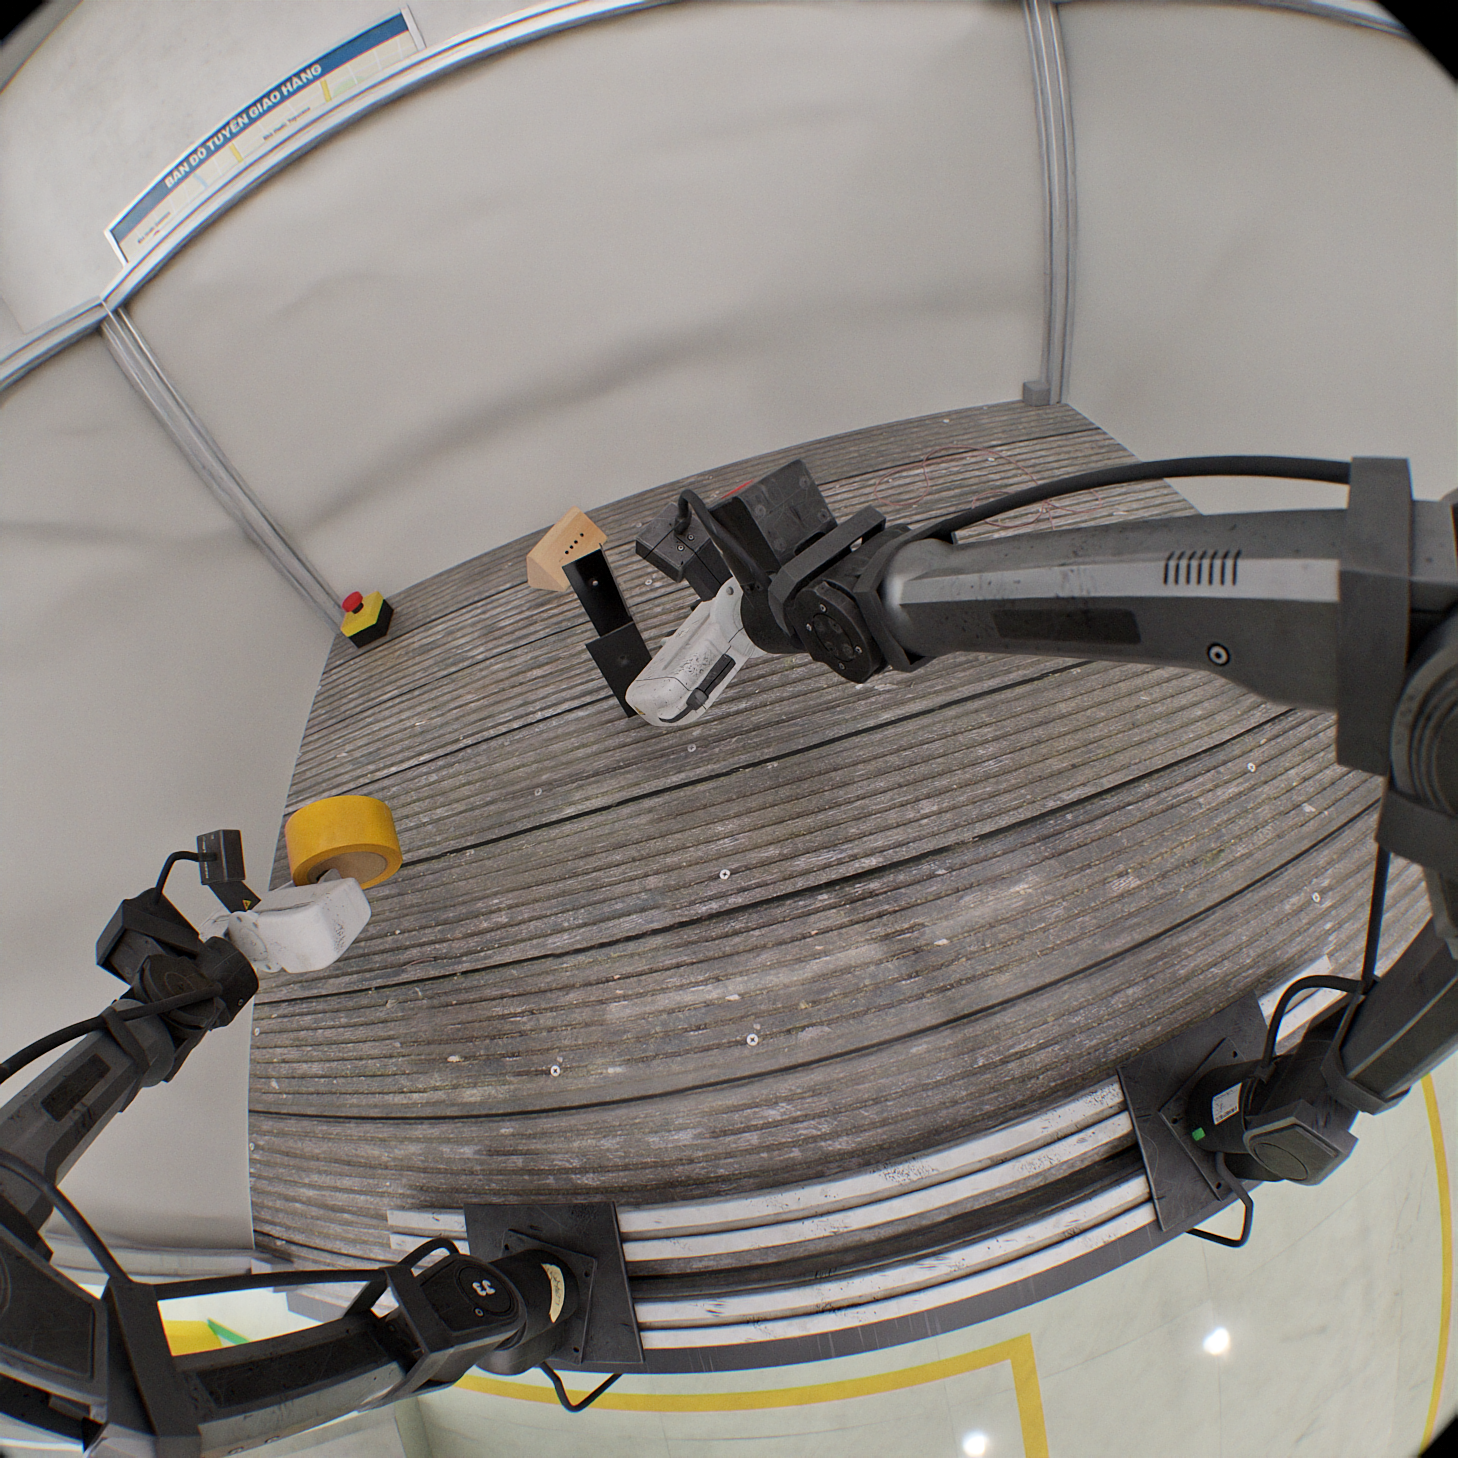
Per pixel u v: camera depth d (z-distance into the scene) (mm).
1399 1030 92
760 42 368
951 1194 304
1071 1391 537
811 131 482
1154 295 498
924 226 602
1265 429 434
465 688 760
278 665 791
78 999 322
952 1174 317
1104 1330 603
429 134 402
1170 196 360
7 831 288
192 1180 356
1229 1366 405
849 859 503
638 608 754
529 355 698
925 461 797
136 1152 308
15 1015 239
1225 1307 510
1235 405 465
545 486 879
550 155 470
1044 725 520
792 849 522
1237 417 471
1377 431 270
